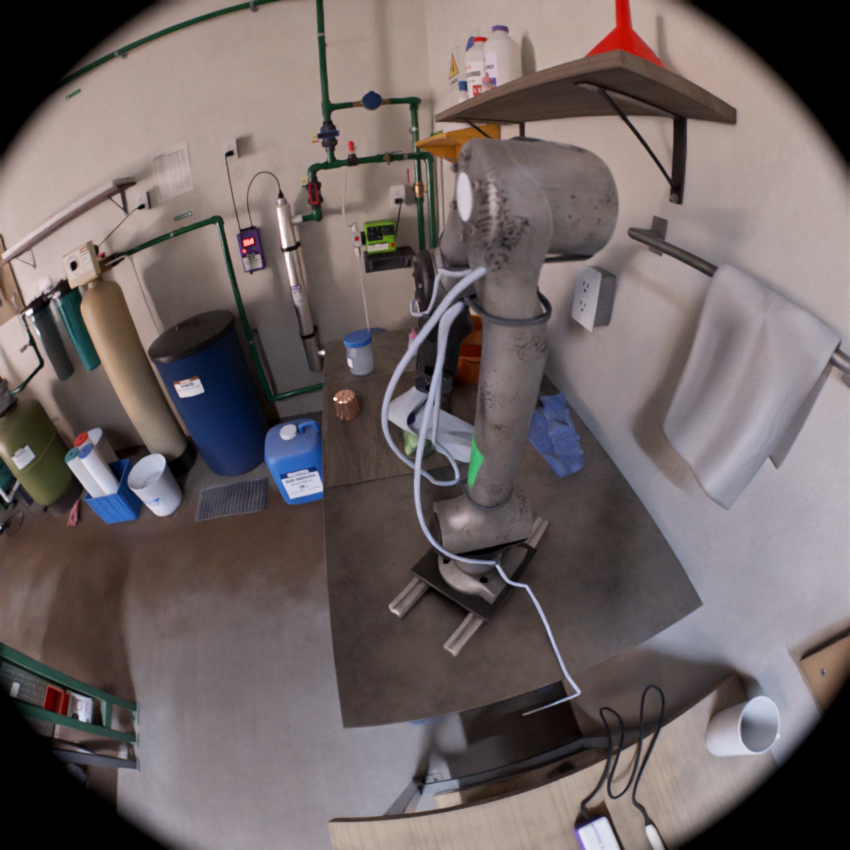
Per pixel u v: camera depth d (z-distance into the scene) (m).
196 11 0.607
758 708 0.213
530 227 0.145
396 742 0.874
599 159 0.136
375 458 0.690
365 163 1.290
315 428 1.596
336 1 0.775
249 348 1.889
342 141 1.316
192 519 1.620
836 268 0.155
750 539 0.329
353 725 0.332
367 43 0.981
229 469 1.788
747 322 0.241
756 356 0.241
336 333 1.960
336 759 0.812
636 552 0.491
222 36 0.757
